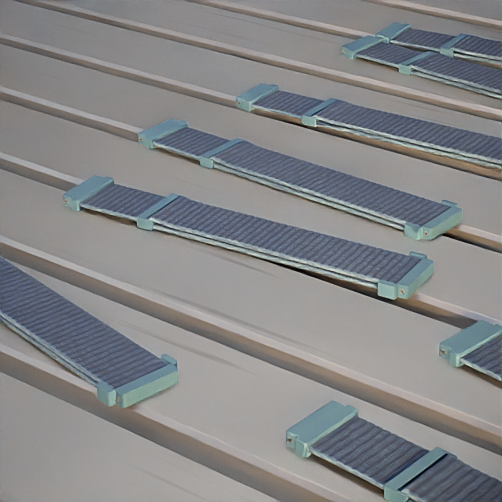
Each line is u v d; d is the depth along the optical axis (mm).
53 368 411
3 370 425
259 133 562
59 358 412
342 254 461
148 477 363
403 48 638
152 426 390
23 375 419
